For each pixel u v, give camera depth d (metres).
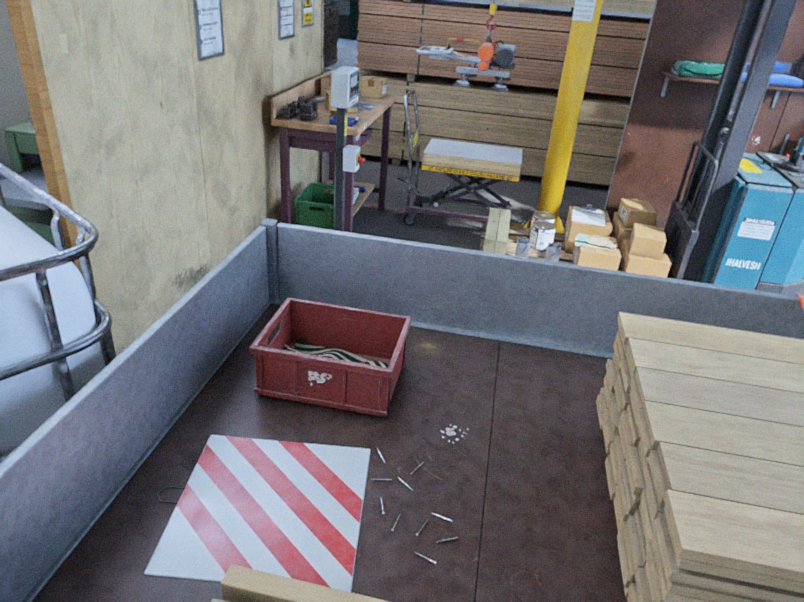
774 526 0.990
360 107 3.348
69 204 2.148
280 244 2.129
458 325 2.146
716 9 3.995
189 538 1.310
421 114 5.835
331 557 1.294
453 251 2.016
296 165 4.456
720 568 0.943
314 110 3.763
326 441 1.608
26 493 1.113
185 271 3.067
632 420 1.363
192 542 1.302
